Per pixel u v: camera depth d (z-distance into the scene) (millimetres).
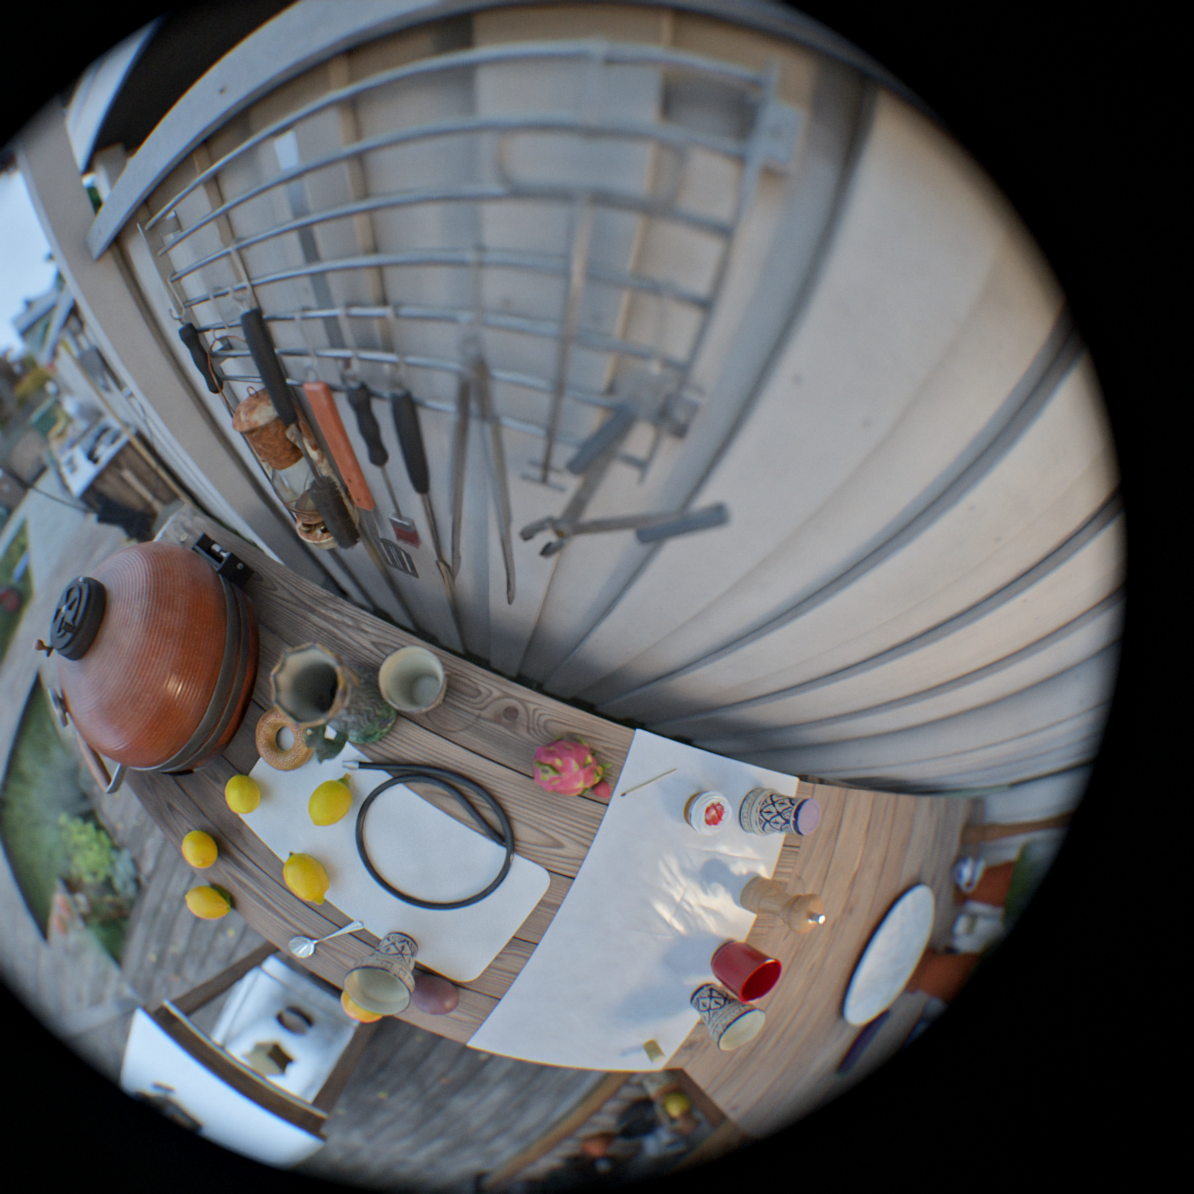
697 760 402
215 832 336
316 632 522
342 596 1540
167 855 811
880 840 239
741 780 375
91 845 616
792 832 247
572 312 157
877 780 395
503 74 63
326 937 266
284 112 84
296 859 303
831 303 102
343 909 298
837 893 215
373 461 359
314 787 394
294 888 271
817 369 141
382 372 334
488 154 119
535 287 200
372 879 328
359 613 540
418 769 408
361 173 152
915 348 77
